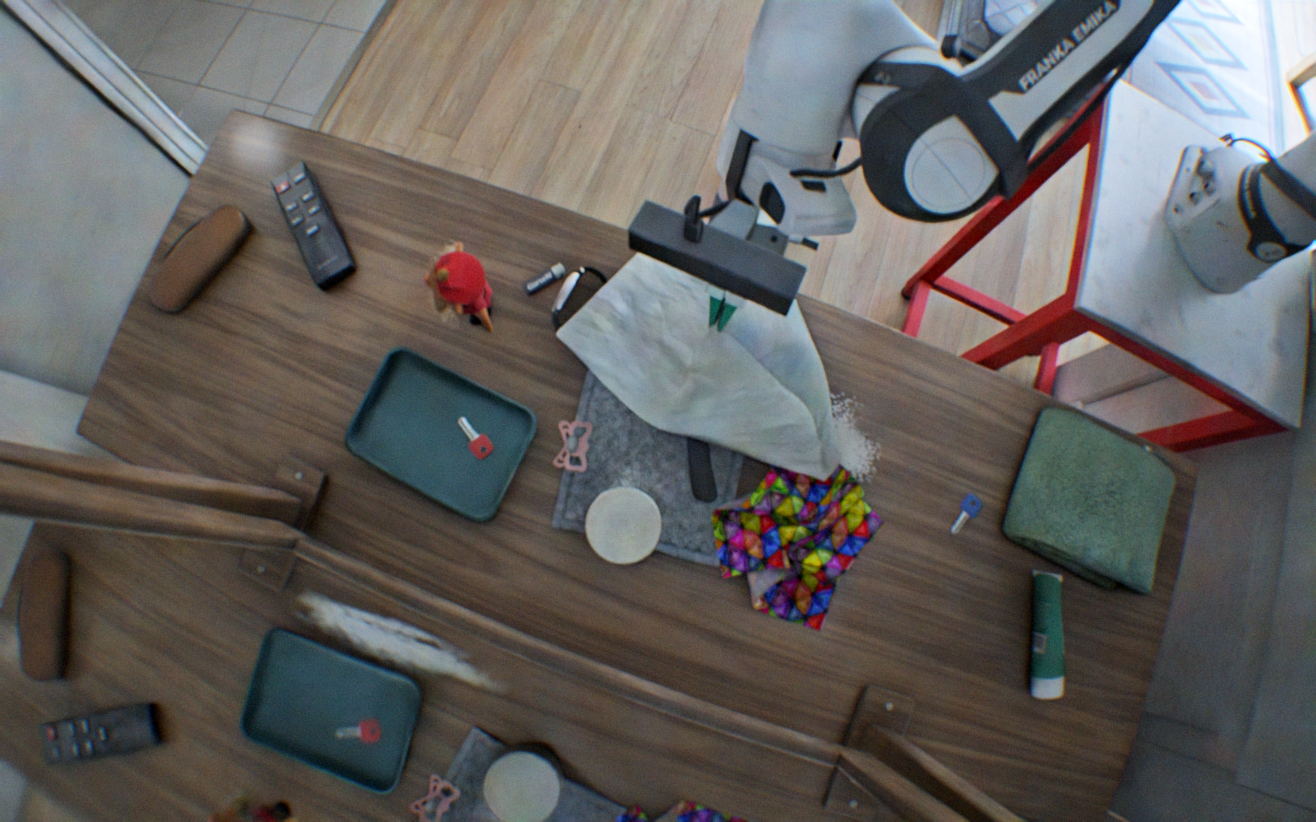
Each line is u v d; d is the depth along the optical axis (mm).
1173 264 757
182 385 758
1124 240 762
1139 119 799
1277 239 624
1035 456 719
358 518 731
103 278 1179
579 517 729
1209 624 824
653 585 720
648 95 1791
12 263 948
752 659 705
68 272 1084
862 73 464
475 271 653
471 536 729
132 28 1871
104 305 1206
